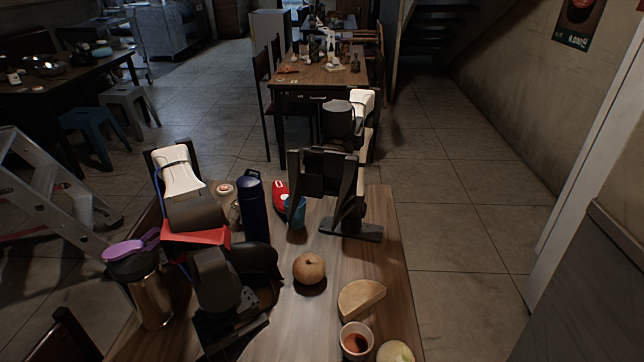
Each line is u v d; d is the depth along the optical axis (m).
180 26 5.672
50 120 2.350
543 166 2.490
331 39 2.502
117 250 0.666
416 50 5.222
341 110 0.604
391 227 1.064
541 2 2.553
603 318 0.527
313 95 2.315
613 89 1.086
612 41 1.878
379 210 1.136
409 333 0.765
